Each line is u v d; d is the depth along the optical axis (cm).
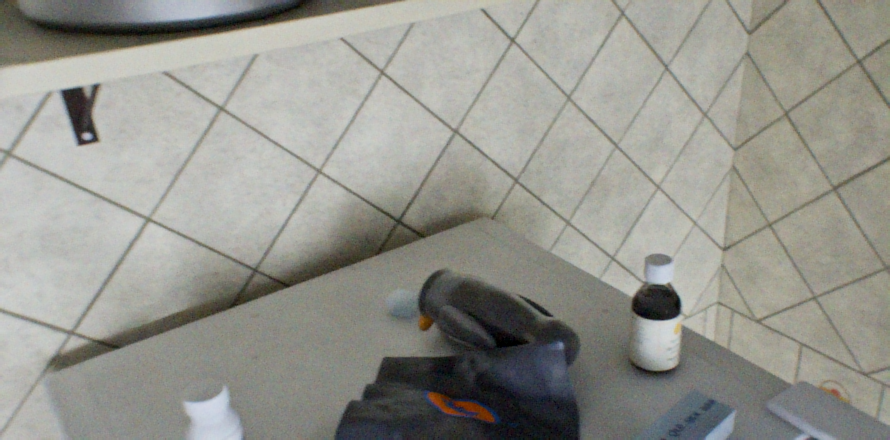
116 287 100.2
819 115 146.8
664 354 86.4
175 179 99.7
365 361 93.1
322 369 92.3
